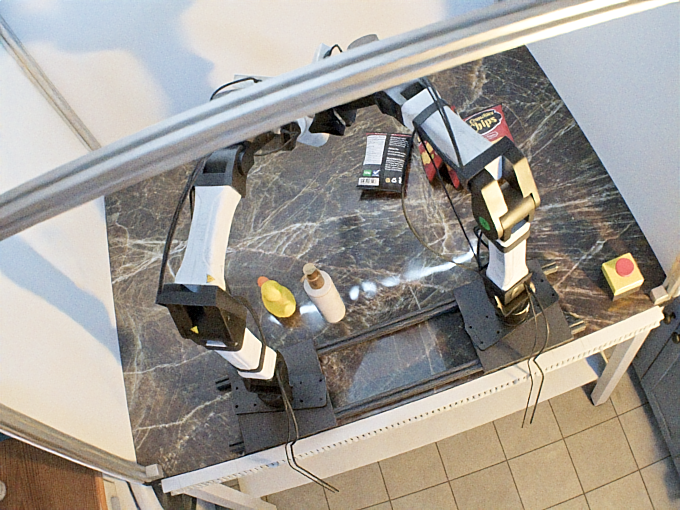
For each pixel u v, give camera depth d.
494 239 1.003
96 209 1.657
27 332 1.109
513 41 0.529
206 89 1.708
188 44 1.563
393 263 1.455
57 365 1.178
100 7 1.388
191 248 0.974
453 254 1.434
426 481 2.065
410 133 1.614
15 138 1.297
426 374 1.320
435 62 0.530
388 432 1.945
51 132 1.505
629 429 1.985
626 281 1.258
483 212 0.972
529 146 1.524
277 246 1.541
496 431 2.093
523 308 1.242
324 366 1.376
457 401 1.285
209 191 1.002
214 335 0.991
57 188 0.532
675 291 1.247
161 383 1.436
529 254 1.394
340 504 2.087
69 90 1.562
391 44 0.525
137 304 1.549
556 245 1.390
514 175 0.950
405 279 1.431
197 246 0.971
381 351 1.365
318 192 1.588
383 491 2.079
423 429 1.926
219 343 1.038
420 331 1.367
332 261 1.491
